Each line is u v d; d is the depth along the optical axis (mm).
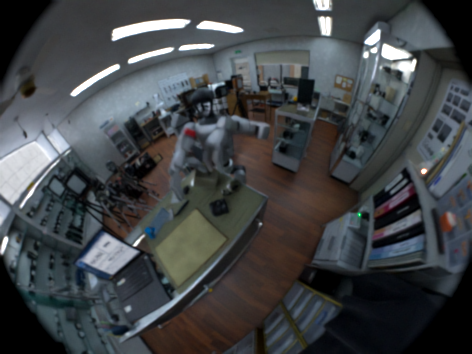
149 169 2155
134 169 1874
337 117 2487
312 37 1299
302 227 1063
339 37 831
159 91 2809
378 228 250
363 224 469
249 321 453
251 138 2371
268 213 1267
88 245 130
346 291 281
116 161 2522
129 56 926
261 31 1506
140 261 280
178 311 389
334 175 1338
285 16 728
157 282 229
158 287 215
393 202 203
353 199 1077
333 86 1977
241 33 1621
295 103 1225
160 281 237
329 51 1333
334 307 149
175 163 299
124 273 222
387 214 220
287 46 1906
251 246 1036
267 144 2156
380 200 309
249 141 2304
